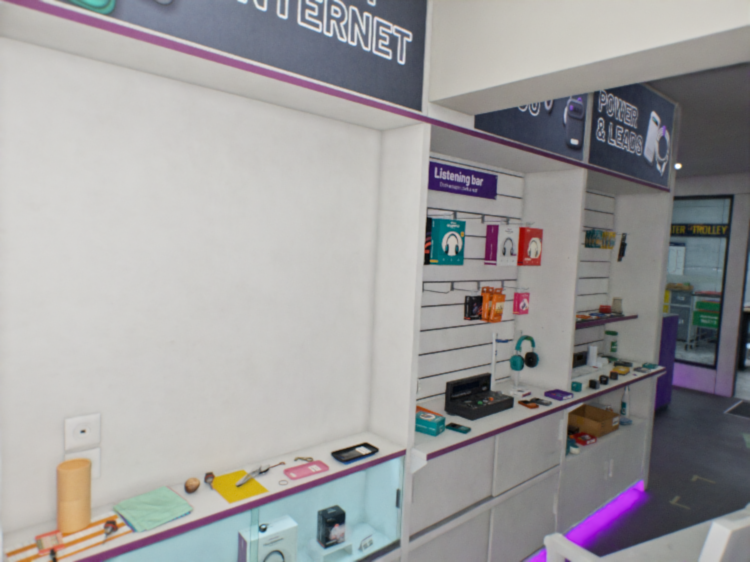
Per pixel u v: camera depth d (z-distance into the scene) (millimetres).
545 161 2413
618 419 3251
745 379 7028
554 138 2360
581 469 2871
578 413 3389
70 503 1233
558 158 2382
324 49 1470
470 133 1933
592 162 2632
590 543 2884
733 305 6028
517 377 2734
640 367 3288
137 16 1132
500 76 1545
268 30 1347
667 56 1268
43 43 1172
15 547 1174
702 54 1246
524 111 2177
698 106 3430
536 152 2251
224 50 1272
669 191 3373
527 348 2822
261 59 1341
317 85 1454
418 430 2015
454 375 2552
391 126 1840
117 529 1253
